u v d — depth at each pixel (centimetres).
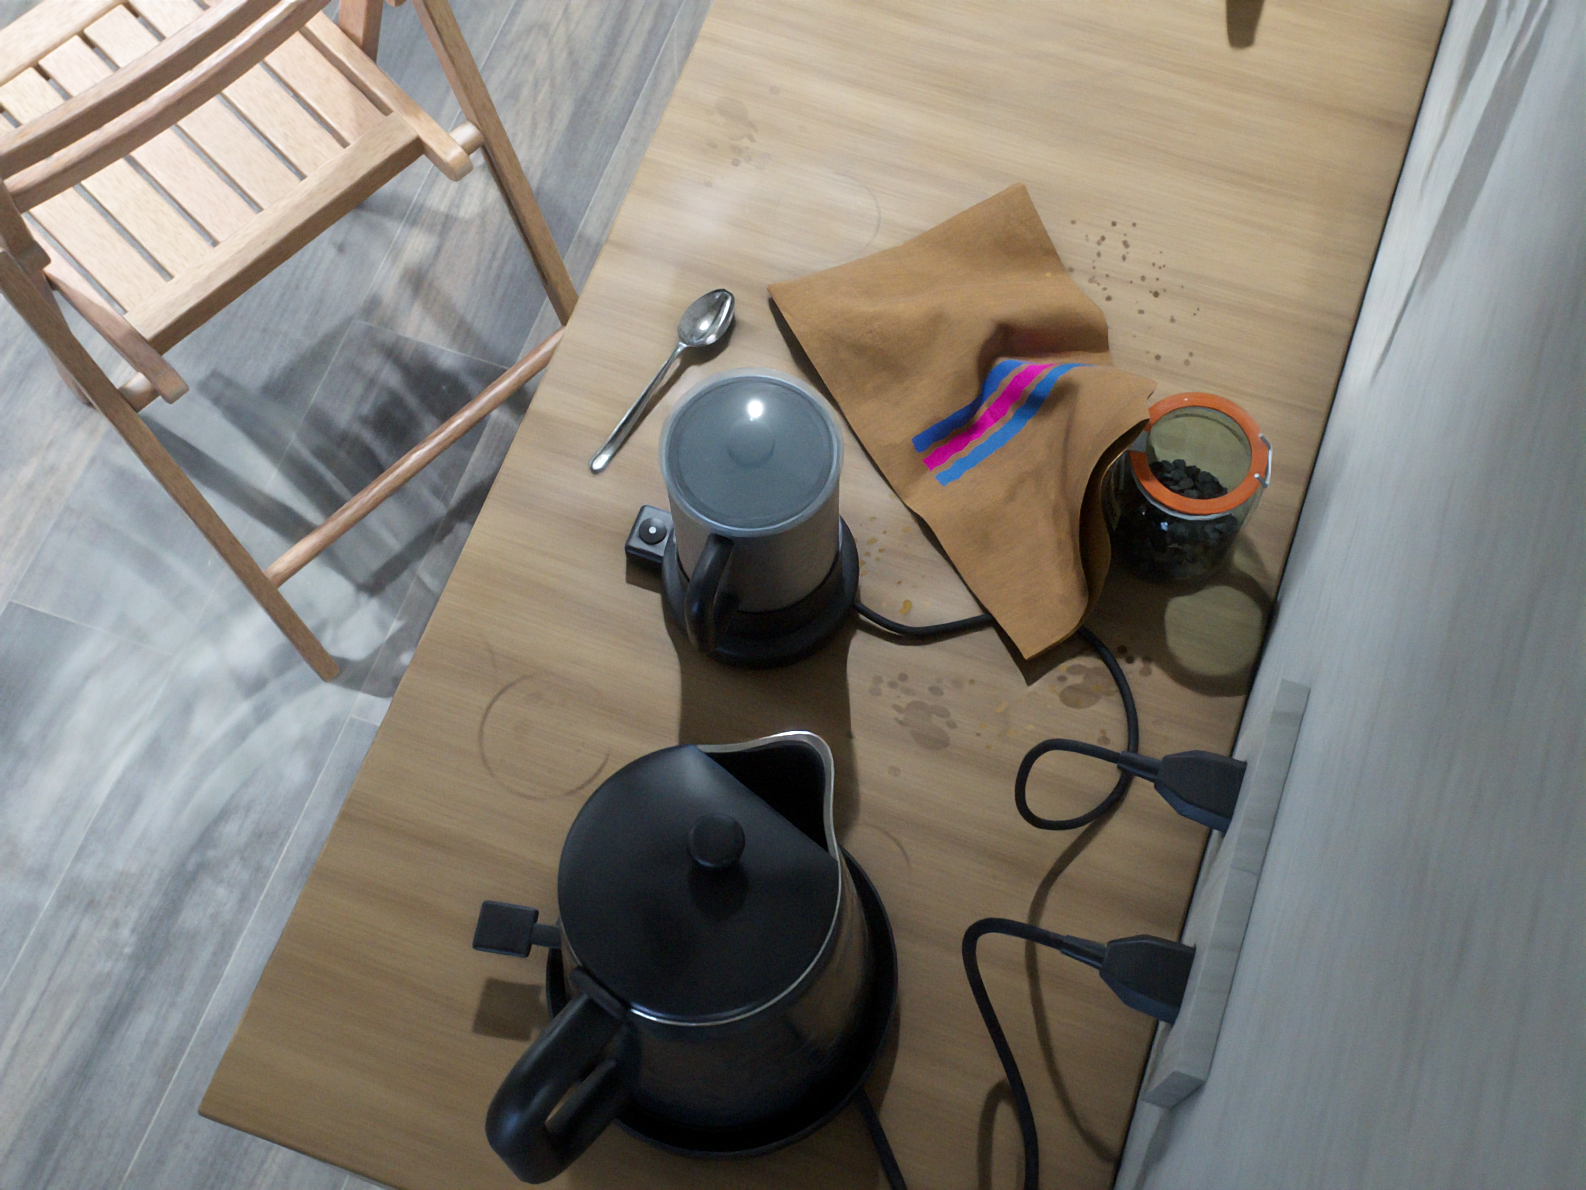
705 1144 92.3
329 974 97.8
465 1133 94.7
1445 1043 41.9
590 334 112.2
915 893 99.0
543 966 97.8
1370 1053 48.6
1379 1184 43.7
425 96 228.6
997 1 121.1
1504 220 71.1
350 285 218.6
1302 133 117.0
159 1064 185.1
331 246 220.7
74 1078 184.7
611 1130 94.6
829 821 78.6
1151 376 110.7
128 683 200.2
